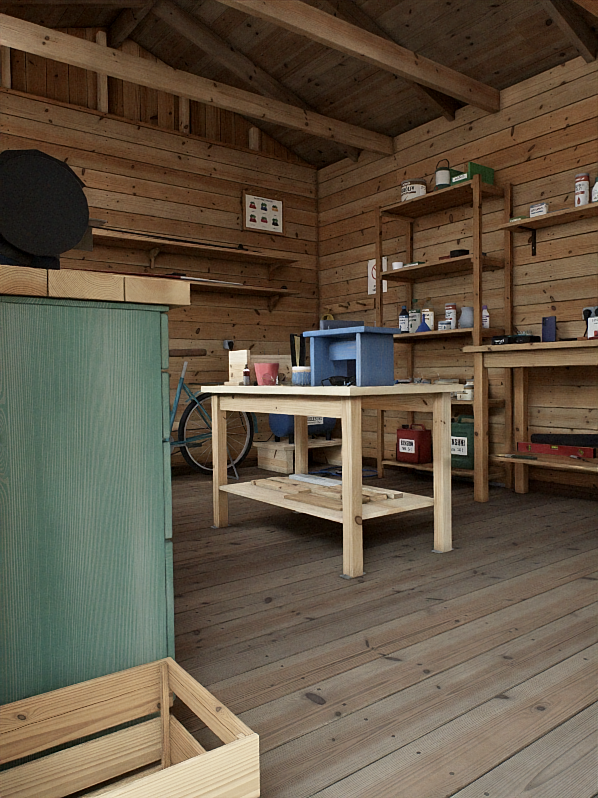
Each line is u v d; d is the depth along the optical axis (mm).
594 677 1414
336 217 4996
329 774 1082
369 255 4706
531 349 3107
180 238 4427
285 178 4976
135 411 1117
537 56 3525
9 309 986
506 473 3768
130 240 3966
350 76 4076
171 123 4460
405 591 1994
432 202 3941
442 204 3991
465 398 3693
